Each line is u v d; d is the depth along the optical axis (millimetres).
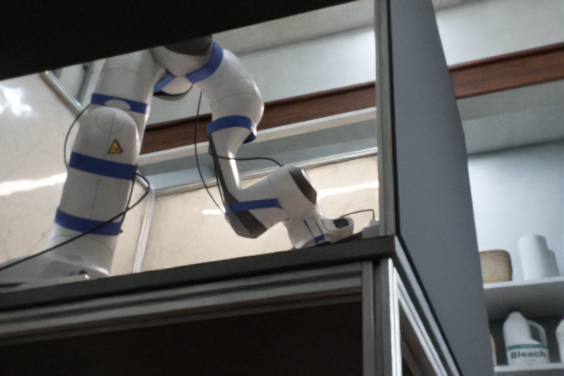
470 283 1527
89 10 476
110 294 899
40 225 1944
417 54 1261
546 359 2602
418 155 1047
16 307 941
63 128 2115
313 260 809
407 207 864
